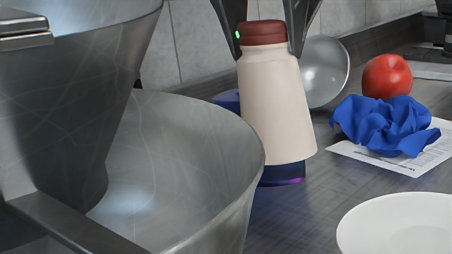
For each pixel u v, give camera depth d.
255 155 0.307
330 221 0.479
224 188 0.357
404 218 0.466
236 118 0.340
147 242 0.380
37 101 0.202
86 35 0.201
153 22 0.248
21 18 0.176
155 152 0.389
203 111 0.365
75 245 0.199
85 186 0.266
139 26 0.231
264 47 0.414
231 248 0.262
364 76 0.744
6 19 0.173
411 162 0.600
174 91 0.601
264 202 0.506
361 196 0.524
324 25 0.869
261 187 0.533
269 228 0.465
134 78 0.261
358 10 0.955
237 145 0.341
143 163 0.393
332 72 0.769
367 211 0.463
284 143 0.434
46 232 0.211
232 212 0.238
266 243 0.444
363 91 0.755
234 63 0.700
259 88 0.420
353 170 0.576
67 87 0.210
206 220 0.368
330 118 0.657
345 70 0.757
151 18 0.240
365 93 0.753
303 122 0.443
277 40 0.417
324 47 0.753
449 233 0.454
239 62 0.421
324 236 0.457
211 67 0.664
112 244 0.200
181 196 0.385
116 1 0.310
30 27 0.178
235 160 0.344
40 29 0.181
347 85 0.714
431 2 1.248
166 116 0.380
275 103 0.424
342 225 0.437
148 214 0.390
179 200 0.385
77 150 0.239
